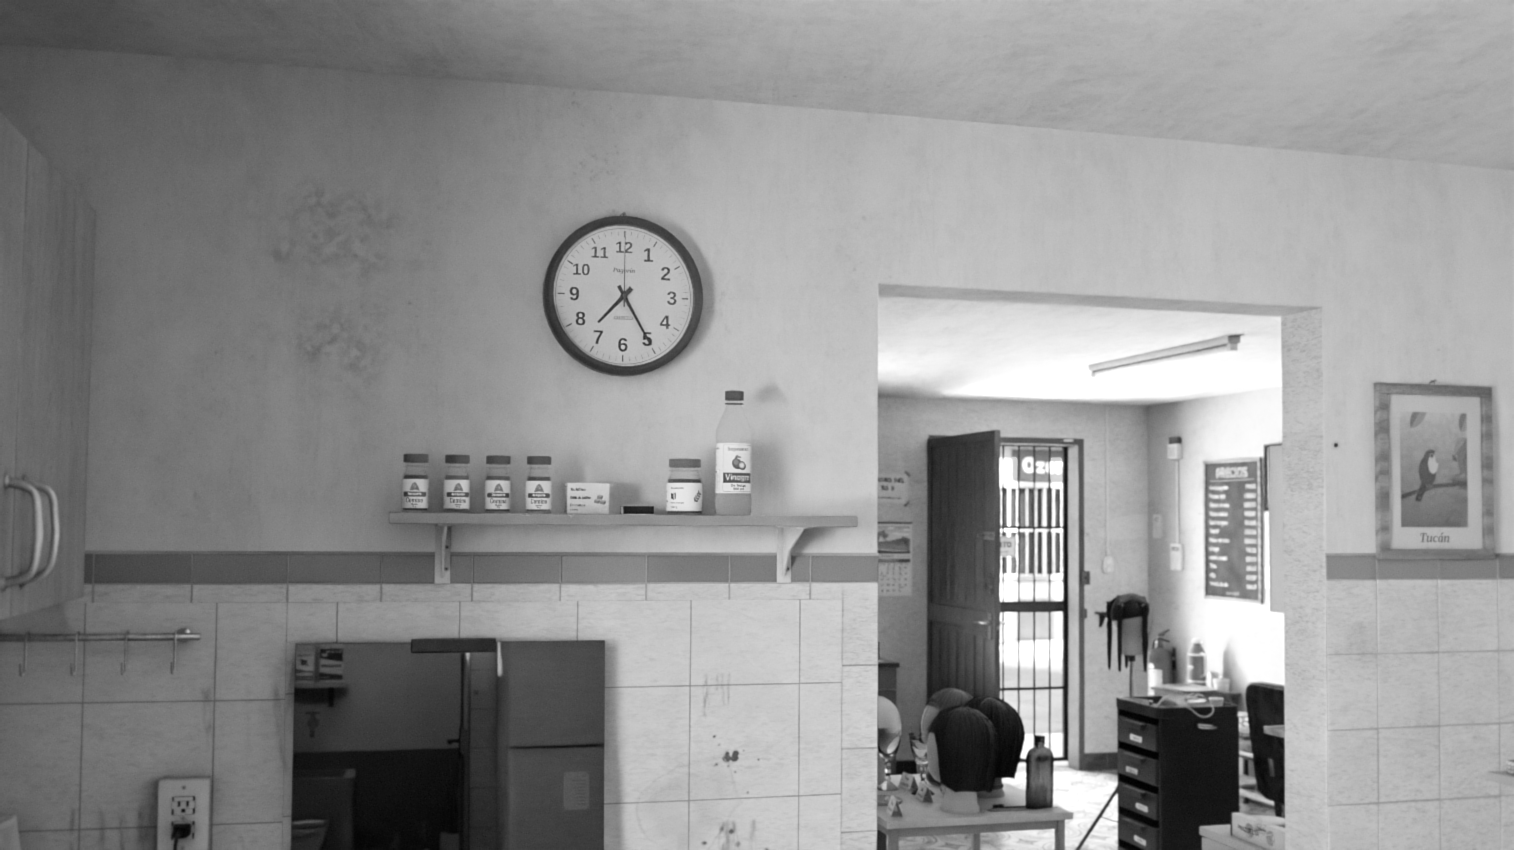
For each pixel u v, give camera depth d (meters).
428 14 2.130
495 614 2.413
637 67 2.379
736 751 2.505
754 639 2.525
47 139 2.275
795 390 2.573
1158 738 5.779
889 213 2.636
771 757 2.522
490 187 2.452
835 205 2.610
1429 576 2.893
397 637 2.370
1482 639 2.919
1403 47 2.232
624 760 2.456
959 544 8.422
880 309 5.134
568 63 2.360
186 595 2.292
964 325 5.540
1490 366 2.961
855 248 2.616
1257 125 2.689
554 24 2.171
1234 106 2.567
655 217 2.524
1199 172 2.807
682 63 2.356
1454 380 2.936
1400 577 2.875
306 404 2.358
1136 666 9.223
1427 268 2.933
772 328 2.568
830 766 2.549
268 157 2.361
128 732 2.257
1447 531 2.904
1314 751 2.852
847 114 2.625
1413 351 2.914
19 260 1.799
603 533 2.472
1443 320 2.937
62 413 2.058
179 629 2.280
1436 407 2.911
